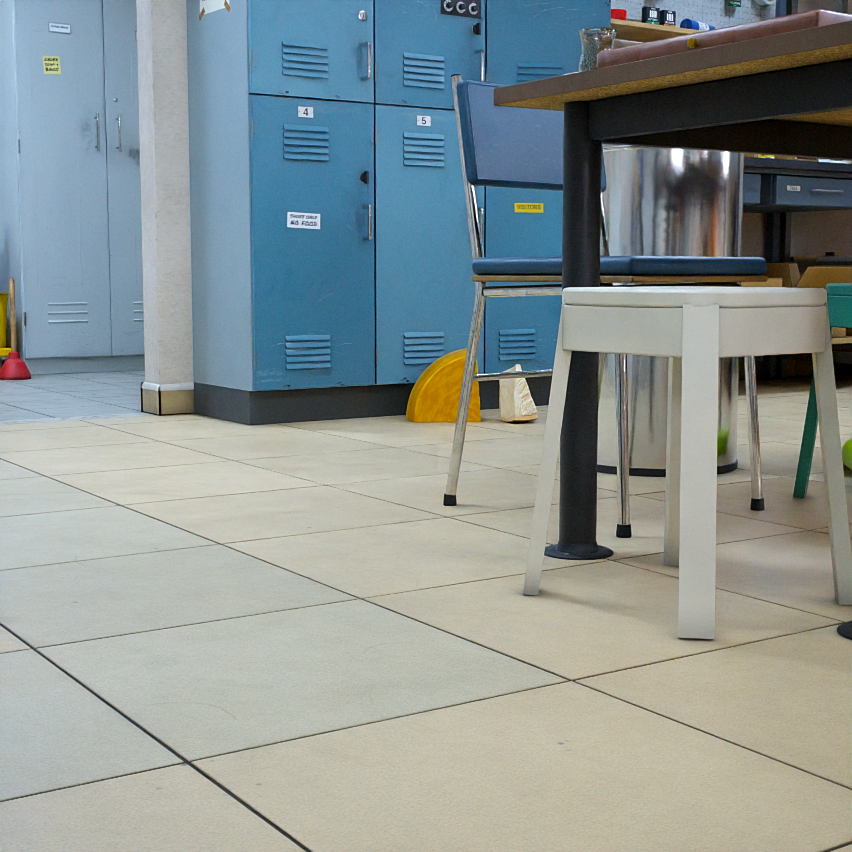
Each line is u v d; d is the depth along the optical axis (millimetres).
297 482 2939
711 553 1671
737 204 3036
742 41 1706
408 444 3593
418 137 4225
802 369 5967
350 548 2234
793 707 1415
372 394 4271
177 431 3890
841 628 1709
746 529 2400
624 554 2185
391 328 4242
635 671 1543
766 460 3289
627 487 2322
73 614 1800
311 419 4159
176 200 4298
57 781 1209
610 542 2283
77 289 6122
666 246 2964
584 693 1461
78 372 6187
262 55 3914
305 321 4072
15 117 5923
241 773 1227
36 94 5940
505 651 1624
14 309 5789
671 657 1599
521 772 1230
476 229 2556
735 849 1065
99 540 2300
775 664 1571
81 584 1974
